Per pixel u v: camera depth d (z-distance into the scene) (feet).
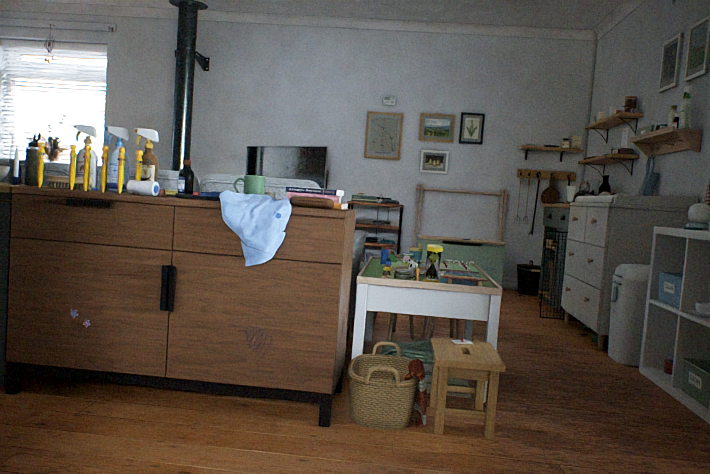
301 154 18.374
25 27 20.737
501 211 19.580
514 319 14.585
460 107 19.682
